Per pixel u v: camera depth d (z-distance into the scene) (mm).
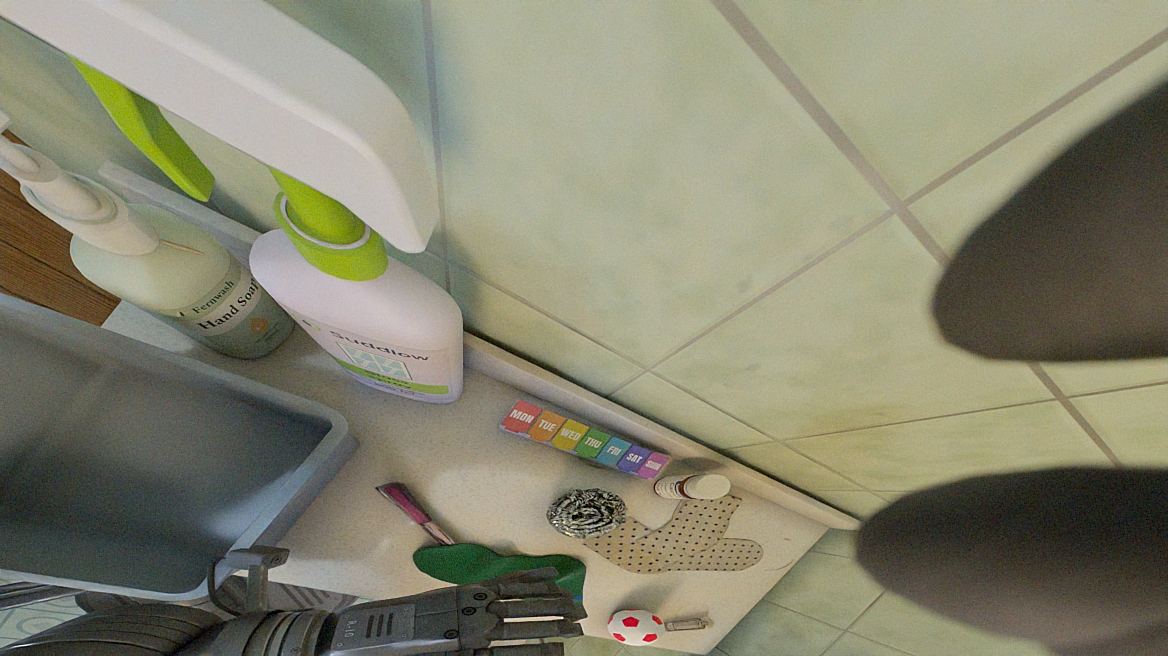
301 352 272
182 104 82
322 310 161
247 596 200
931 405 190
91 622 156
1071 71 71
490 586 214
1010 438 197
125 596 729
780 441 298
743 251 133
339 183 96
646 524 417
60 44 73
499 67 100
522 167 127
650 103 97
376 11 96
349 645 173
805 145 96
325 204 109
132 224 151
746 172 107
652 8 80
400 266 151
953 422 198
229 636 158
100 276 171
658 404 299
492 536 366
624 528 406
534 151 120
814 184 105
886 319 144
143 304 185
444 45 99
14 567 199
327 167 91
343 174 92
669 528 422
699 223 128
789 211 114
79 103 162
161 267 172
